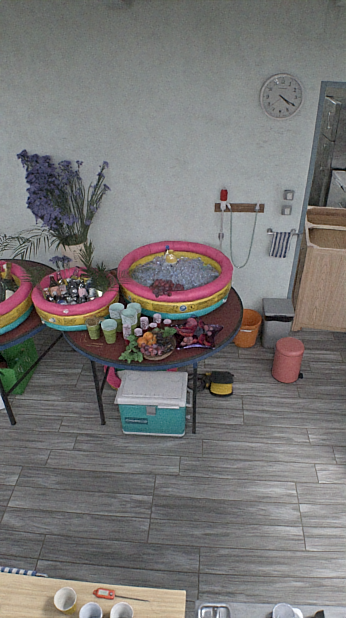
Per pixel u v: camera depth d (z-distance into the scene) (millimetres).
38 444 2914
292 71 2700
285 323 3559
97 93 2870
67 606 1373
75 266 3289
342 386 3350
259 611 1359
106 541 2355
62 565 2238
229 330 2747
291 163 3057
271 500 2553
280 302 3635
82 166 3180
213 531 2399
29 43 2699
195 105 2875
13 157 3172
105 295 2746
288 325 3571
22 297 2744
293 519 2449
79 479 2686
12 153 3154
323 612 1289
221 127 2948
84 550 2311
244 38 2608
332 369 3512
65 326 2721
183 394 2786
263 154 3035
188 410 3154
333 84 2729
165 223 3403
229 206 3225
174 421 2850
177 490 2617
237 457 2811
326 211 4196
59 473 2723
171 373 2938
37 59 2756
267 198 3223
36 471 2736
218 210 3292
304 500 2548
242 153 3042
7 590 1413
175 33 2619
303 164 3055
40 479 2687
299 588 2124
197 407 3181
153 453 2844
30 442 2928
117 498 2576
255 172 3115
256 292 3726
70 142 3080
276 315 3499
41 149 3124
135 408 2797
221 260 3095
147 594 1411
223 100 2843
